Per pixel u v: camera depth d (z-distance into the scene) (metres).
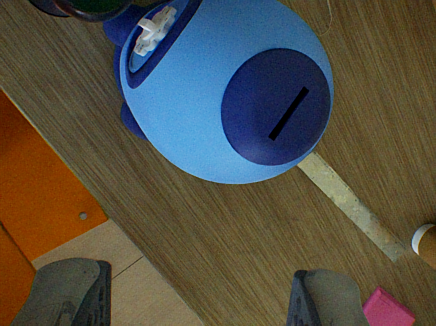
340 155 0.564
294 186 0.546
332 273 0.106
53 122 0.411
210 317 0.544
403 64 0.568
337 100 0.539
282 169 0.308
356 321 0.093
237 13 0.282
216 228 0.515
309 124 0.283
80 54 0.406
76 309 0.086
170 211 0.485
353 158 0.574
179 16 0.289
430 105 0.607
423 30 0.567
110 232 1.417
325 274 0.105
